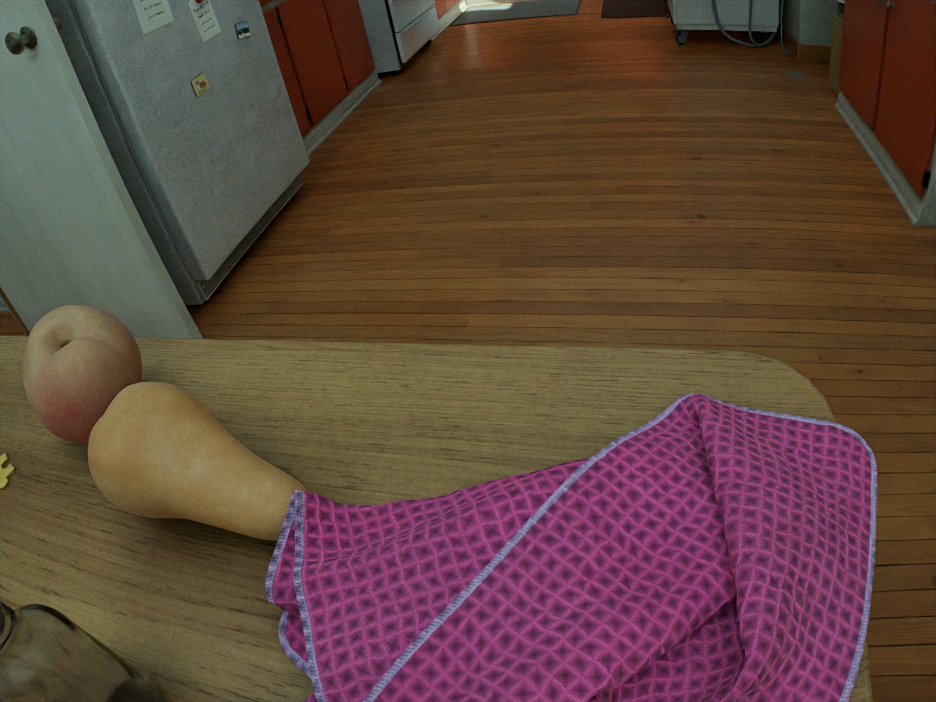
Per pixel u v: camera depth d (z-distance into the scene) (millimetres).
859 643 184
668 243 1686
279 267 1954
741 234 1664
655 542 227
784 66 2689
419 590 221
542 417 302
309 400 340
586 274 1641
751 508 216
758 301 1445
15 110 1219
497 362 337
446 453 296
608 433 287
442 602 216
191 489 251
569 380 317
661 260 1633
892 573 873
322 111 2740
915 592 835
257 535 256
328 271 1877
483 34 3804
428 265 1801
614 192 1943
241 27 1770
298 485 265
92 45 1261
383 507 265
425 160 2367
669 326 1436
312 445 314
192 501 252
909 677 738
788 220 1682
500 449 292
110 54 1280
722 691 176
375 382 341
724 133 2167
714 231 1695
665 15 3412
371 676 200
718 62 2805
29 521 302
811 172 1871
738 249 1614
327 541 250
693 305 1476
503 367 333
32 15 1034
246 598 251
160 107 1482
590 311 1525
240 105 1826
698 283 1535
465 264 1772
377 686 195
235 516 252
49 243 1522
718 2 2824
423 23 3521
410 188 2202
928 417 1084
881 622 817
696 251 1638
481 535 235
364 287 1776
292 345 380
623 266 1640
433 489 281
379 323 1636
